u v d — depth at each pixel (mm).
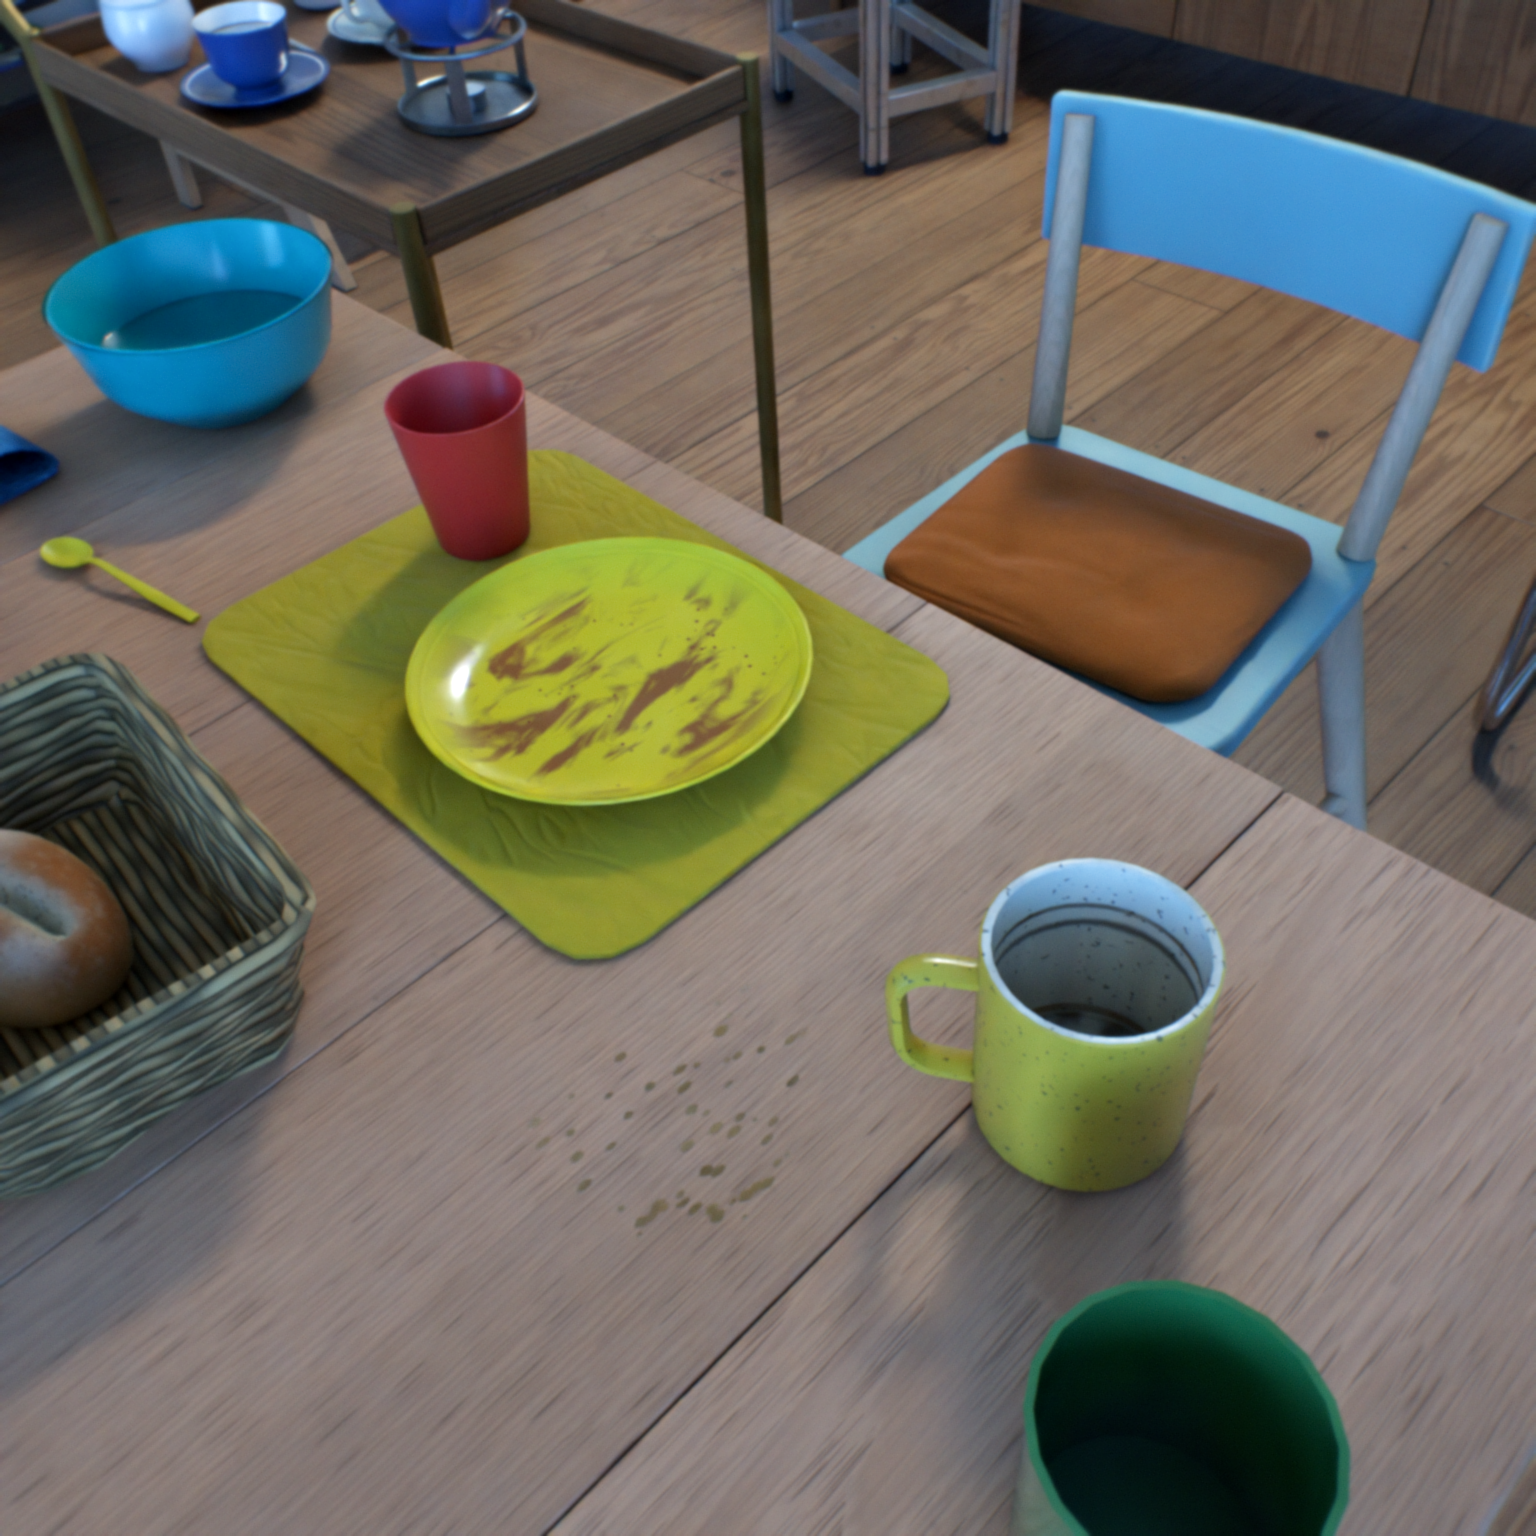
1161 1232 547
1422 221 1009
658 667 765
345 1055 622
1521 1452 489
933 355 2440
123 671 685
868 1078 600
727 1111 593
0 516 912
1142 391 2329
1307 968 626
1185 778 706
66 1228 573
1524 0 2407
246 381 916
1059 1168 548
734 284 2644
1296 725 1798
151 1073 568
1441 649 1878
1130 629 1036
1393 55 2586
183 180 2924
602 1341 530
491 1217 566
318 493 912
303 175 1319
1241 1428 456
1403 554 2013
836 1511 487
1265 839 677
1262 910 648
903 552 1120
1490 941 631
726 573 802
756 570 794
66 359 1042
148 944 662
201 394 912
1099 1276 537
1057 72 3216
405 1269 553
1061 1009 604
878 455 2248
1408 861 663
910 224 2766
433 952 657
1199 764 712
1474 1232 542
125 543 886
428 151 1405
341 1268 555
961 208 2800
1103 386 2346
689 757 718
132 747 700
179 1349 537
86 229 2932
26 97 2886
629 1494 494
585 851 689
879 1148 577
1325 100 3035
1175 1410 475
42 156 3187
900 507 2152
